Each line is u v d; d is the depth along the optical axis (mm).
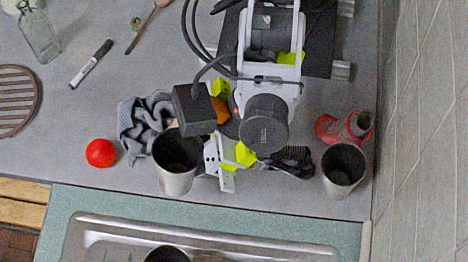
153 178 1061
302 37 691
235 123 797
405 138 783
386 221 850
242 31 698
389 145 910
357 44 1160
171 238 1009
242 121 699
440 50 621
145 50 1181
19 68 1162
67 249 1007
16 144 1107
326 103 1106
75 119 1122
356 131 980
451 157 535
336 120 1057
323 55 1110
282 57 760
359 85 1119
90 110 1129
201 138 895
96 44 1195
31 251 1917
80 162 1083
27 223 1738
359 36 1168
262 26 688
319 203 1024
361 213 1011
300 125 1090
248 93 726
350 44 1160
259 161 1042
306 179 1019
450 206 517
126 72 1161
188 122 741
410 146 743
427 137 649
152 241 1009
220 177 794
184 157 925
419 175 668
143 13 1222
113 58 1177
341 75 1105
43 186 1697
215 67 723
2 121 1131
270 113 681
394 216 792
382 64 1081
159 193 1048
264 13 701
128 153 1053
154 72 1157
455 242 486
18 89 1140
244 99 733
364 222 977
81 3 1246
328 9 1086
